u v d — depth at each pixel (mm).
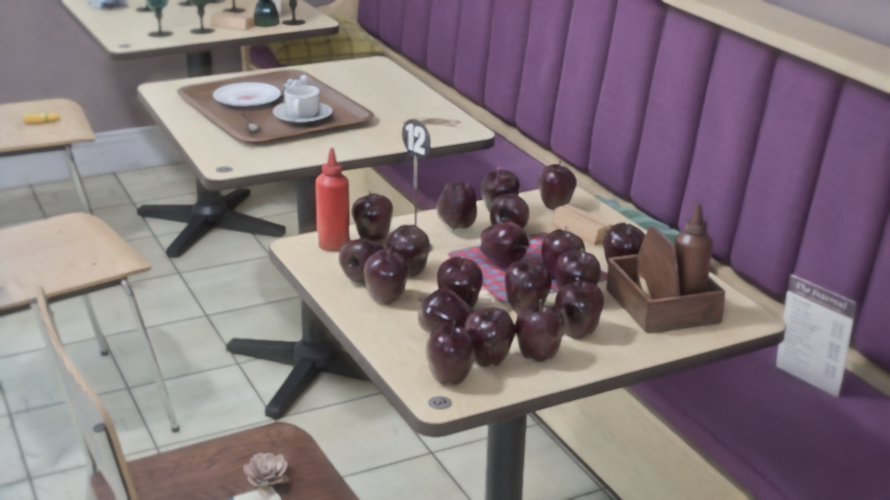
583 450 2839
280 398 3157
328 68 3345
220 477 2169
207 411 3163
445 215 2365
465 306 2007
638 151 3173
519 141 3682
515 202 2361
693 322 2080
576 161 3414
